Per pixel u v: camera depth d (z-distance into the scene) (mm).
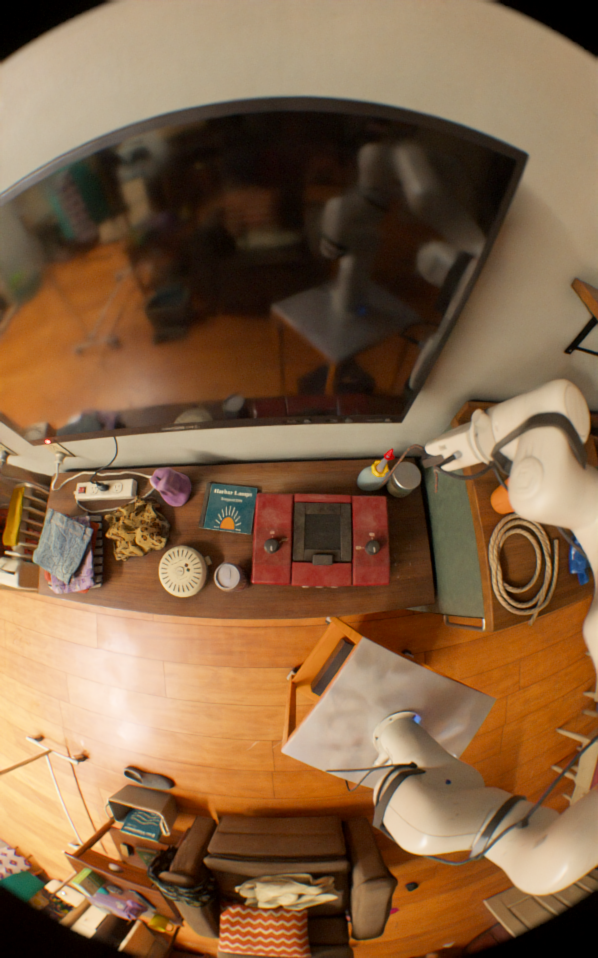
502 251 272
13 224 109
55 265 167
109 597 695
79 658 1106
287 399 413
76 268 179
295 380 375
